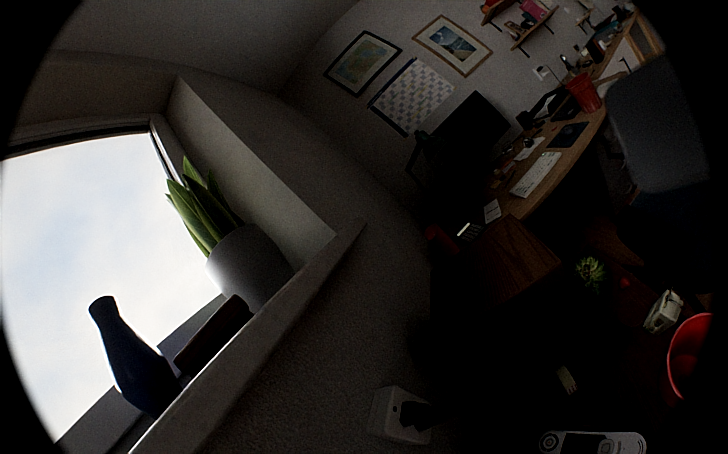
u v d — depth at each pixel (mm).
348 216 488
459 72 848
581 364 95
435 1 580
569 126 370
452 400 238
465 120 826
